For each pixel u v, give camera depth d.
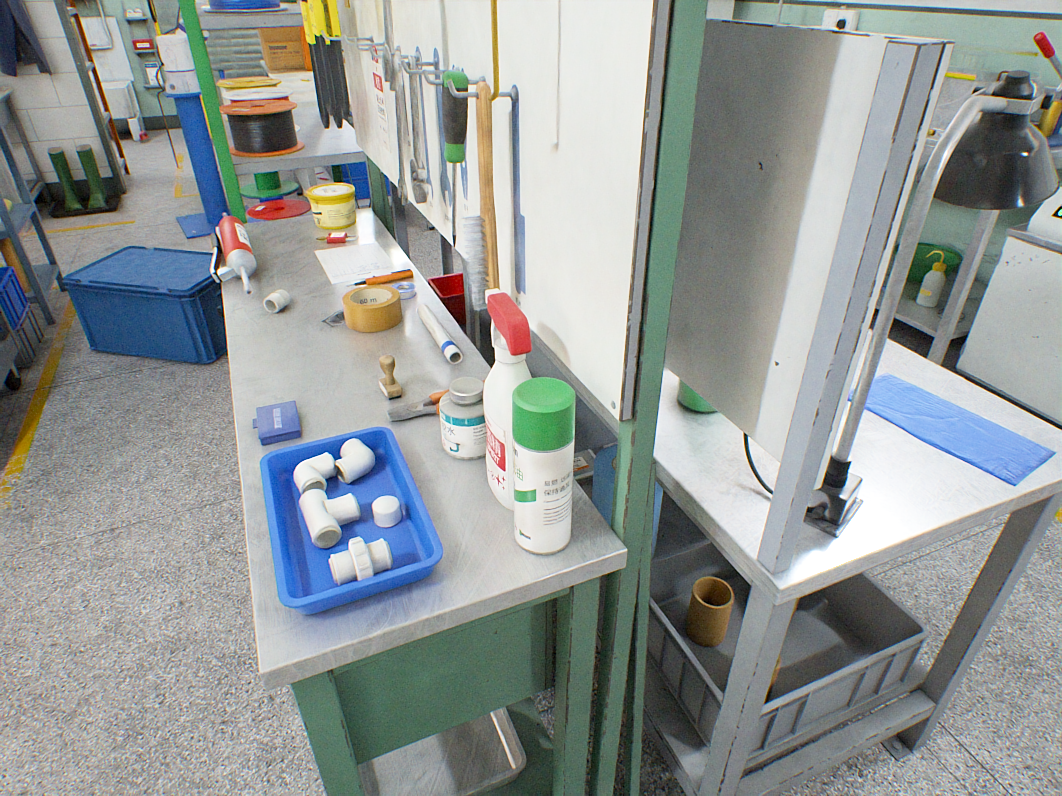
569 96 0.618
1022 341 2.230
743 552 0.809
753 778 1.157
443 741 1.180
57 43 4.234
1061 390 2.151
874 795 1.290
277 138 1.933
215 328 2.726
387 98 1.297
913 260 2.753
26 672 1.531
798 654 1.336
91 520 1.953
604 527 0.786
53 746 1.385
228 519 1.951
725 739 0.993
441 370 1.094
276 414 0.963
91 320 2.740
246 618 1.653
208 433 2.313
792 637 1.370
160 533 1.905
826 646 1.351
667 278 0.602
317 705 0.710
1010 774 1.321
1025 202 0.813
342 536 0.773
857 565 0.802
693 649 1.348
